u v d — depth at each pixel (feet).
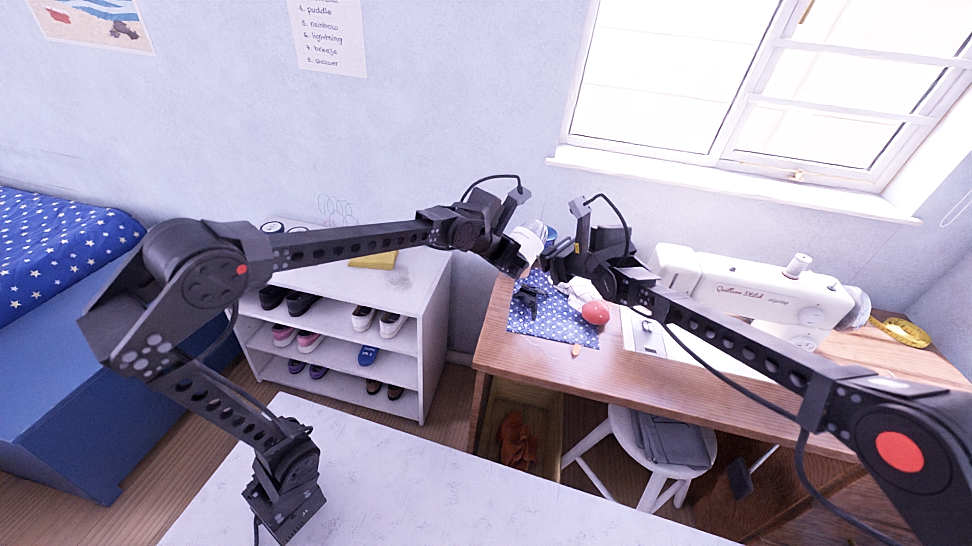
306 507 2.115
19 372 3.384
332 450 2.515
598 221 3.815
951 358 3.179
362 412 4.929
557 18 2.895
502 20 2.984
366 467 2.448
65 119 4.623
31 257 4.137
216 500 2.240
